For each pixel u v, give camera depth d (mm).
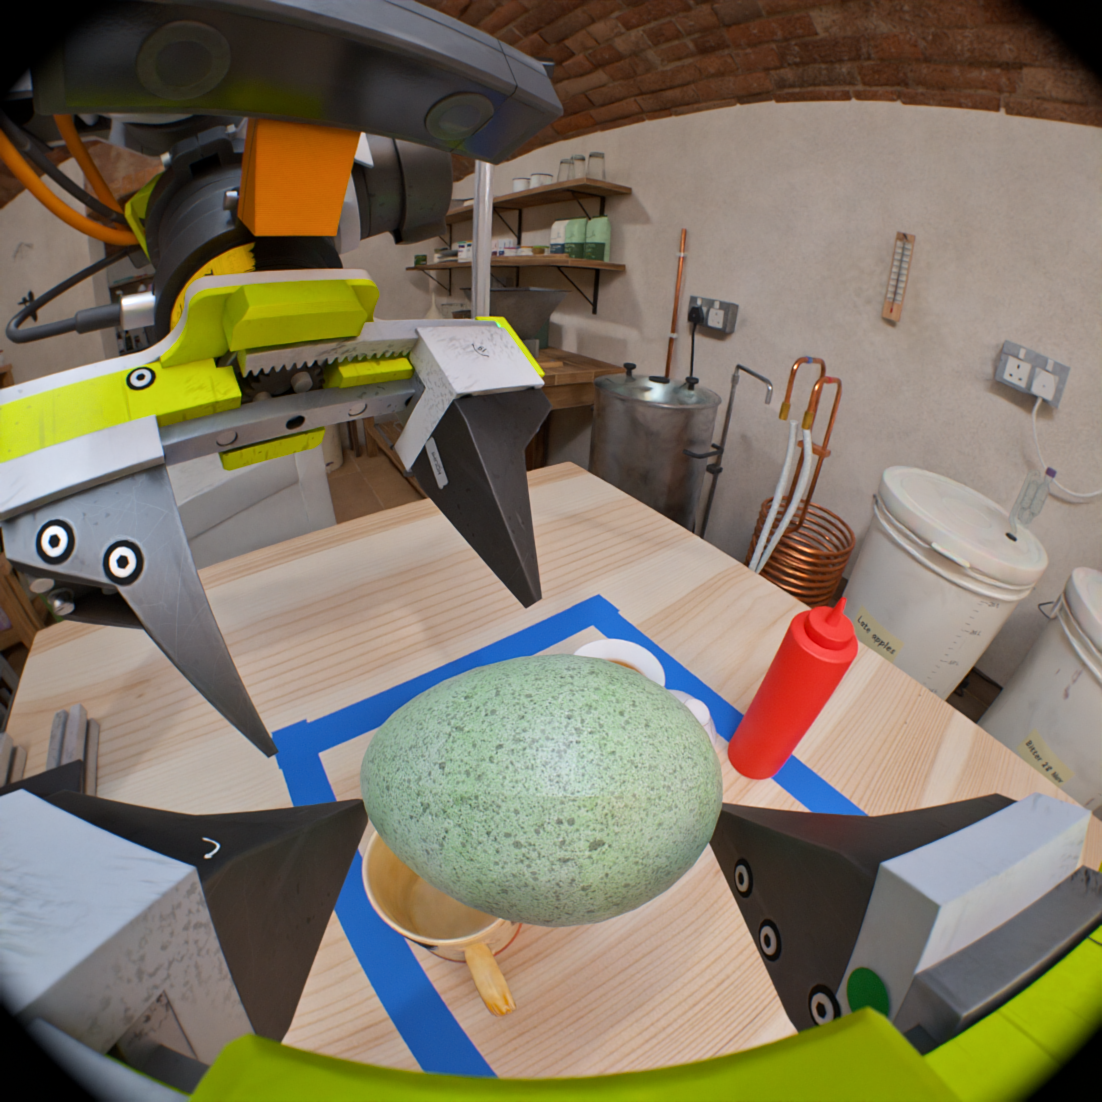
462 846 64
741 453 1275
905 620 555
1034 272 474
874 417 906
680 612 548
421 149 122
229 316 79
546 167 1493
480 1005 201
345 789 329
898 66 433
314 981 194
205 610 70
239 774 318
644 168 1151
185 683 387
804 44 519
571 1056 174
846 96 588
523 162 1589
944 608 500
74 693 332
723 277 1111
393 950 226
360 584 555
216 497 878
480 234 528
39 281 1184
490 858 62
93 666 371
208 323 81
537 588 130
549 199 1446
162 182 87
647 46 739
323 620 495
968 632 492
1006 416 635
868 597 624
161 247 95
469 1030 185
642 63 814
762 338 1089
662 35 681
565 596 563
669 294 1287
